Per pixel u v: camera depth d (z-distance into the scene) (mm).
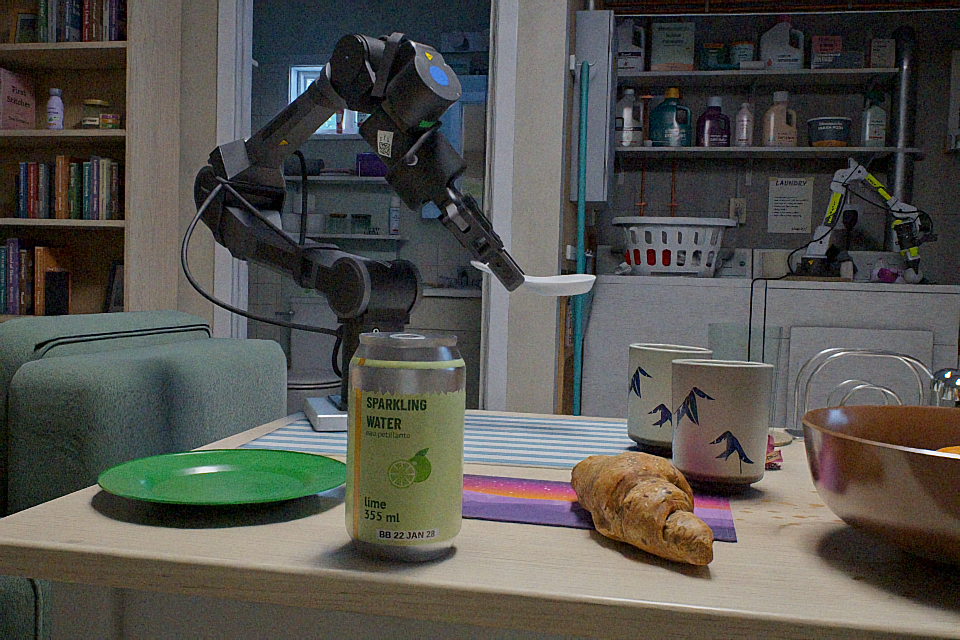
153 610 550
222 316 2845
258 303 4701
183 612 546
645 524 504
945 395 738
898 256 3862
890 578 489
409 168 895
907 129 3960
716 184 4232
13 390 1078
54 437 1068
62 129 2690
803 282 3397
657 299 3505
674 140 4041
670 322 3499
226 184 1048
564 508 611
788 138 3977
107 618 543
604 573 483
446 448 491
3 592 949
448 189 897
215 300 929
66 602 547
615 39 2999
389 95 882
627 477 532
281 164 1126
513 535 550
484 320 2807
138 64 2604
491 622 457
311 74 4680
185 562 490
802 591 464
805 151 3907
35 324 1151
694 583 472
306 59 4589
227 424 1343
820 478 522
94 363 1093
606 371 3555
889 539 486
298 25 4604
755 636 432
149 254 2698
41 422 1071
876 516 481
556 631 452
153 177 2703
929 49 4029
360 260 917
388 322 920
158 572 493
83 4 2758
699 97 4230
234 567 484
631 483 530
